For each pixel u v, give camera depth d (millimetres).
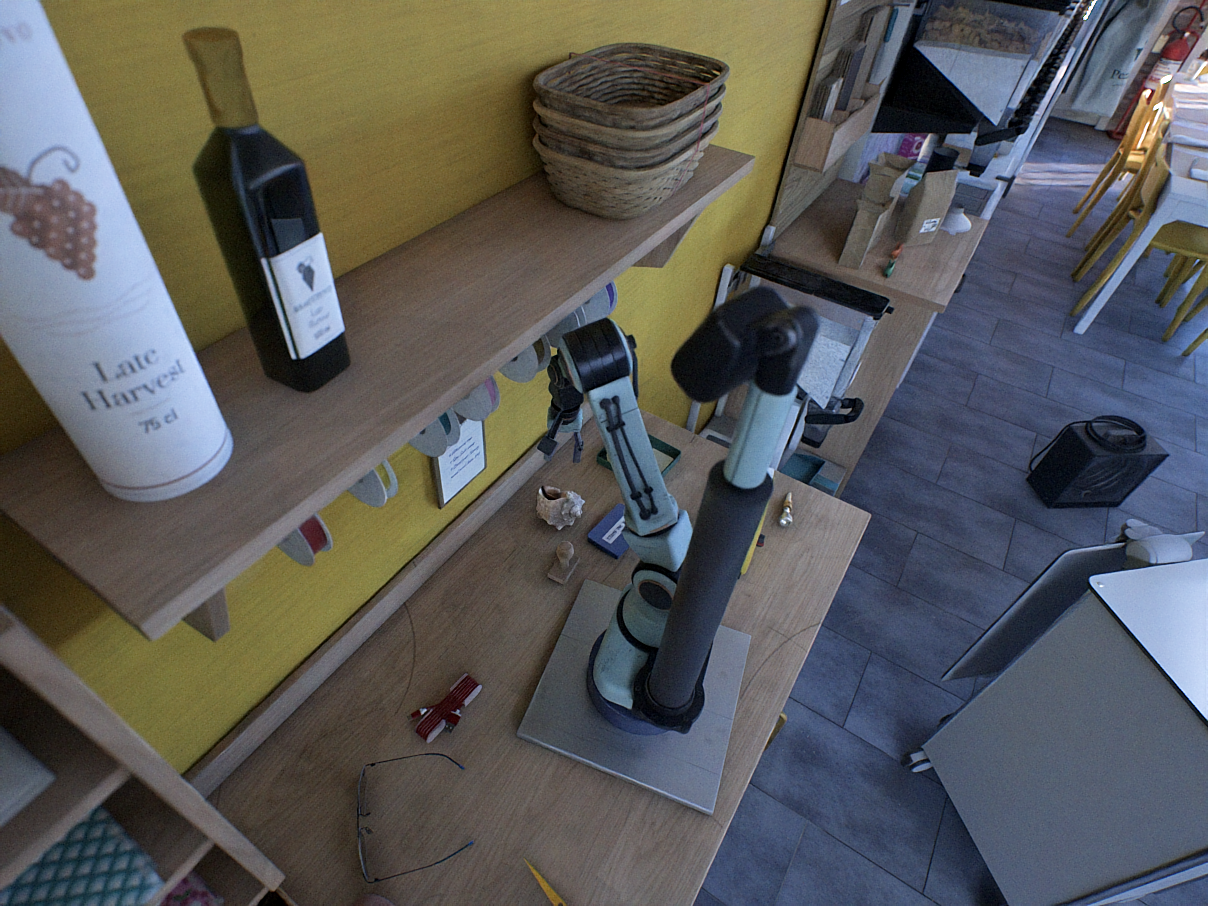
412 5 648
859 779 1835
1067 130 5755
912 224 2072
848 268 2000
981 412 2986
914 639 2153
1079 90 2869
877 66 2177
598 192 817
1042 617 1571
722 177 954
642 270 1400
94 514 477
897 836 1738
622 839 884
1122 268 3210
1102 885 1313
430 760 942
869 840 1728
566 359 672
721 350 444
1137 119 3800
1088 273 3957
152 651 727
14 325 379
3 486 490
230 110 434
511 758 949
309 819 881
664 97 935
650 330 1597
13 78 310
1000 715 1529
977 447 2820
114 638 677
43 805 352
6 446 514
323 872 840
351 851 858
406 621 1093
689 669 718
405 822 885
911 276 1987
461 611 1112
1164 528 2551
